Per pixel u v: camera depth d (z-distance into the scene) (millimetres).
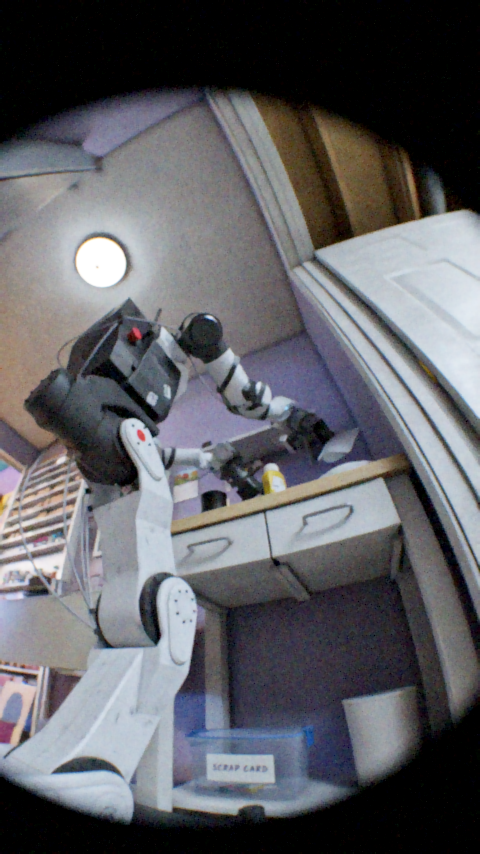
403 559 775
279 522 749
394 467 668
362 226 1571
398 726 465
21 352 2007
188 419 1947
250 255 1574
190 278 1680
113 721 362
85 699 396
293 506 756
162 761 539
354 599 928
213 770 561
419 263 898
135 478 685
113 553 596
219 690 882
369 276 974
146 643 503
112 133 876
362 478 695
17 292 1680
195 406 1995
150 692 423
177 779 789
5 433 2481
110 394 651
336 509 660
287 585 832
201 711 921
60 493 2111
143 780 510
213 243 1527
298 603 1012
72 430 580
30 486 2379
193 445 1777
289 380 1716
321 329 1321
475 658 391
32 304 1750
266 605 1062
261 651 969
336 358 1241
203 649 1065
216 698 869
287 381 1719
